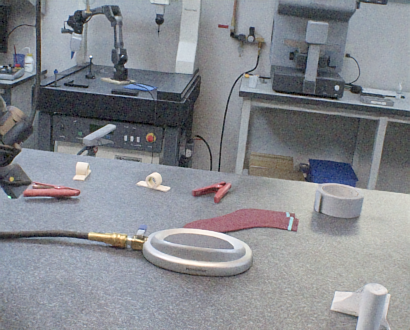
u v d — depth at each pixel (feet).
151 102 10.512
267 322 2.969
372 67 13.577
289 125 14.098
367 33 13.379
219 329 2.866
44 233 3.593
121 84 11.580
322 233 4.145
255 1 13.380
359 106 11.360
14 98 12.373
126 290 3.131
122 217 4.063
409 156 14.076
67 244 3.579
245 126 11.807
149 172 5.047
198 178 5.026
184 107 10.660
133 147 10.919
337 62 12.356
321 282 3.439
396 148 14.048
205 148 14.410
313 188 5.076
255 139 14.254
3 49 13.449
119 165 5.147
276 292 3.274
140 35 13.787
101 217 4.026
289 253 3.778
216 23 13.581
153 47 13.841
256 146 14.299
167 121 10.584
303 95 11.654
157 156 11.120
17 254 3.385
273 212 4.413
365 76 13.646
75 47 12.281
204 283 3.292
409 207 4.850
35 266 3.273
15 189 3.222
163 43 13.798
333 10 11.480
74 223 3.885
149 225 3.981
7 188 3.201
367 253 3.892
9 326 2.699
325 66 11.497
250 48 13.677
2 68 12.650
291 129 14.120
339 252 3.866
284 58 12.419
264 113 14.066
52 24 13.870
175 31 13.701
